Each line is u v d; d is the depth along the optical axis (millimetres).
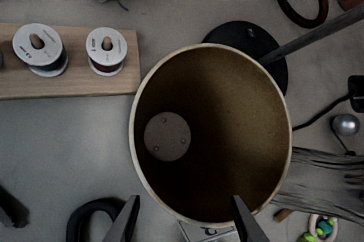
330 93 449
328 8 462
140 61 330
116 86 295
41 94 266
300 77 428
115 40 255
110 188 297
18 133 271
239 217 124
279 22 427
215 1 385
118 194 299
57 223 273
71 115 292
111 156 302
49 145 280
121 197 300
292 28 436
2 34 260
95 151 296
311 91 433
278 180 196
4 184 261
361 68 488
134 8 336
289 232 380
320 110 435
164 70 198
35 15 292
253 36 365
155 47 340
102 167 297
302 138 412
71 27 286
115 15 326
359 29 501
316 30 244
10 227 258
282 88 383
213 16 380
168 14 353
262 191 200
